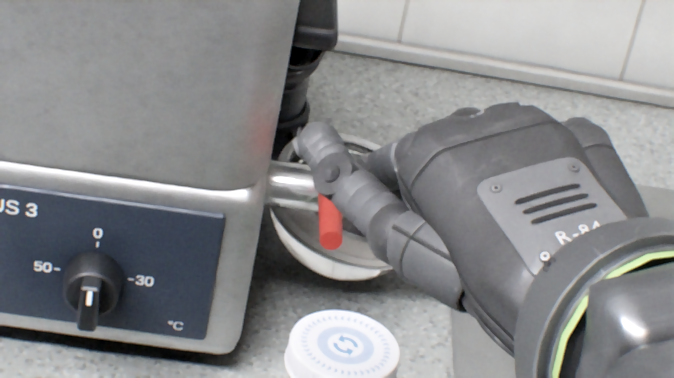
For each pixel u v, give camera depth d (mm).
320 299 896
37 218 770
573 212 466
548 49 1114
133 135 749
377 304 901
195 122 746
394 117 1058
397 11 1101
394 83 1092
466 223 475
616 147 1075
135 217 770
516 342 437
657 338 390
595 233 434
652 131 1099
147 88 736
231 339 816
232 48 725
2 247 779
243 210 772
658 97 1122
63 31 720
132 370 825
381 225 504
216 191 770
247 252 788
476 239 470
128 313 801
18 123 745
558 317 425
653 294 398
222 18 717
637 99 1123
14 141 750
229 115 744
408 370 861
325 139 532
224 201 771
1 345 822
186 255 782
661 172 1060
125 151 754
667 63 1117
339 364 692
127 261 784
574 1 1093
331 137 533
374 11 1102
